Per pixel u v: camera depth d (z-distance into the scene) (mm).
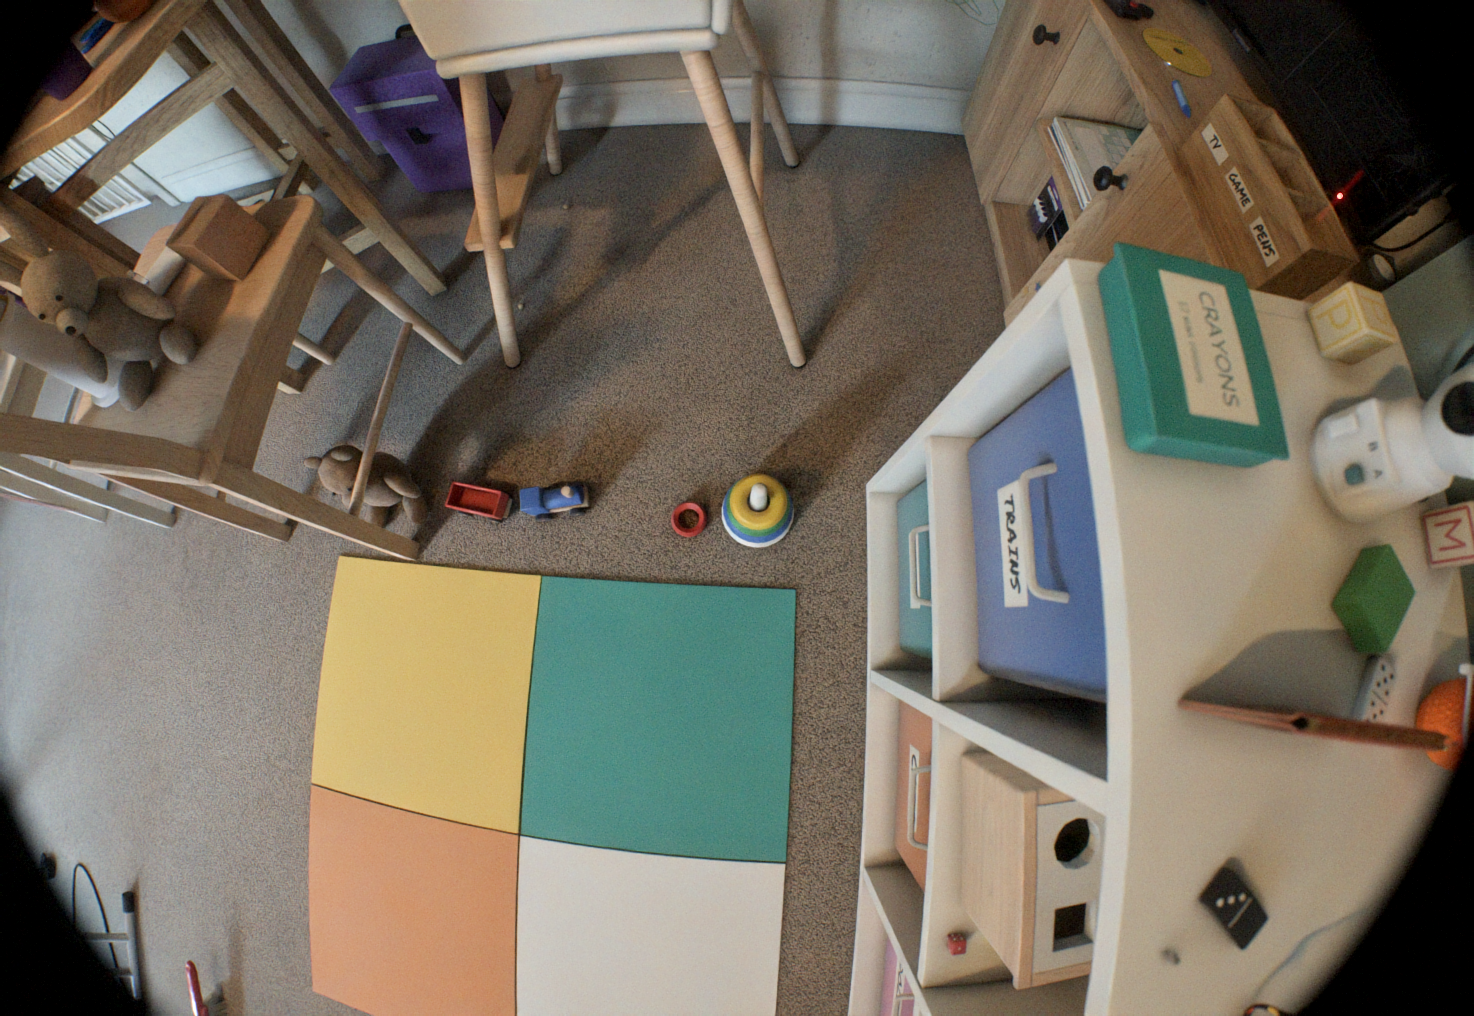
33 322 360
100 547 909
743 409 916
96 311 384
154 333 452
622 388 939
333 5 769
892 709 704
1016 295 883
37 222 405
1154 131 457
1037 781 342
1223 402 209
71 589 882
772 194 1053
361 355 996
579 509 851
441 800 746
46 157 965
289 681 812
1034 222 899
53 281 323
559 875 709
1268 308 254
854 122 1096
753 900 689
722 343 955
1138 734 196
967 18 820
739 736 762
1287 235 324
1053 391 354
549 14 406
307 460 700
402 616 835
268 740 781
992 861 353
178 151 1044
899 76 975
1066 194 688
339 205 1137
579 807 740
